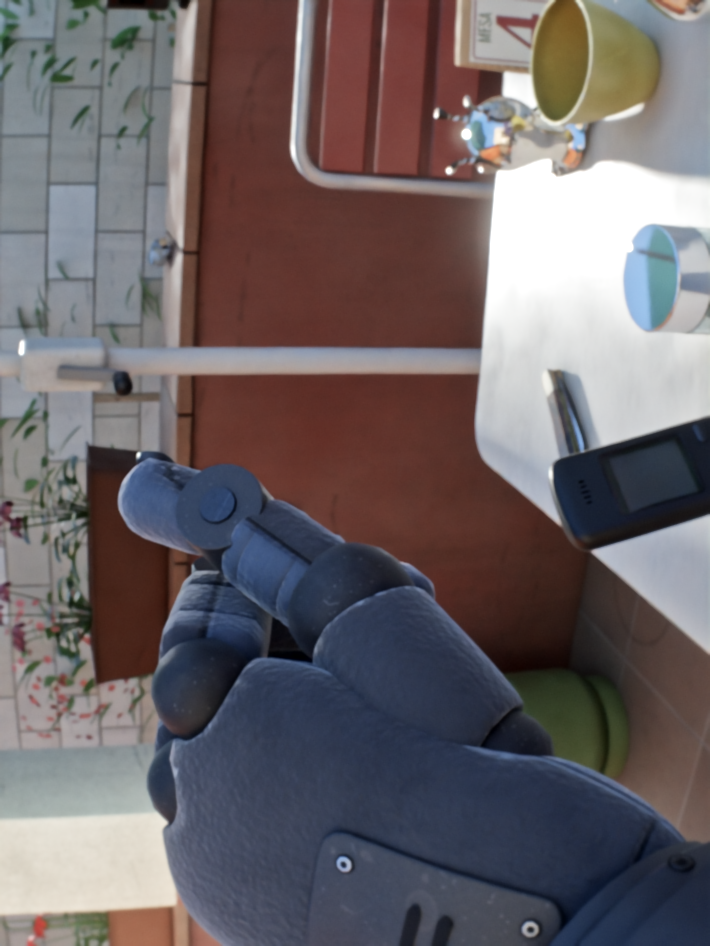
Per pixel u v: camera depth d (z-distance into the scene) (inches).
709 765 76.97
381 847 6.27
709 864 5.53
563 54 31.31
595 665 94.91
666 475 19.41
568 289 35.92
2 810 90.70
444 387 86.84
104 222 172.65
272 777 6.67
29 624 193.69
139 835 93.40
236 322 80.81
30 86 161.83
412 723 6.65
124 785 96.30
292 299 81.26
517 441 40.28
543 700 87.64
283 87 75.50
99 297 176.76
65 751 100.32
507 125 32.82
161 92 167.51
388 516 89.60
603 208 33.31
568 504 19.43
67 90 163.59
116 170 170.18
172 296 82.71
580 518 19.20
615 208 32.58
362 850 6.32
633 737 88.16
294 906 6.64
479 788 6.24
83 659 198.84
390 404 86.19
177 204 79.61
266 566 7.68
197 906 7.24
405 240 81.82
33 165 166.44
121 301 177.94
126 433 186.03
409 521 90.25
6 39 146.07
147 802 94.27
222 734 6.92
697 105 27.77
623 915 5.30
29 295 173.62
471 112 33.74
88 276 175.07
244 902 6.88
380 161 55.90
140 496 8.28
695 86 27.77
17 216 168.64
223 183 76.93
